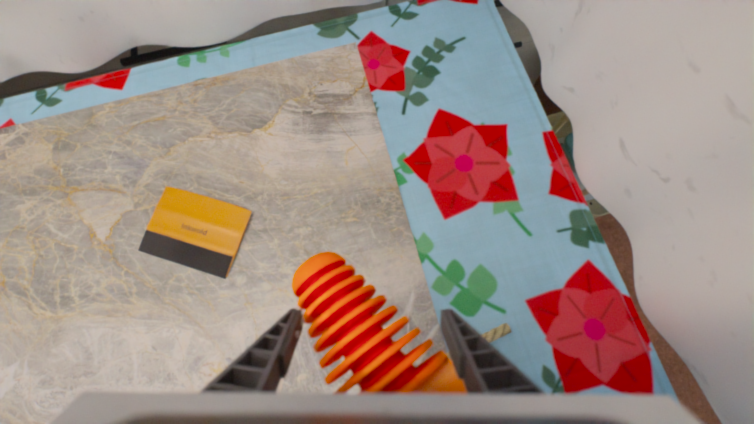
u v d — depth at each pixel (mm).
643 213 308
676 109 240
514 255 335
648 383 298
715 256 250
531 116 377
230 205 359
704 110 222
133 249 356
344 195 361
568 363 306
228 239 349
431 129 379
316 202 360
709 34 216
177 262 347
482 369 109
